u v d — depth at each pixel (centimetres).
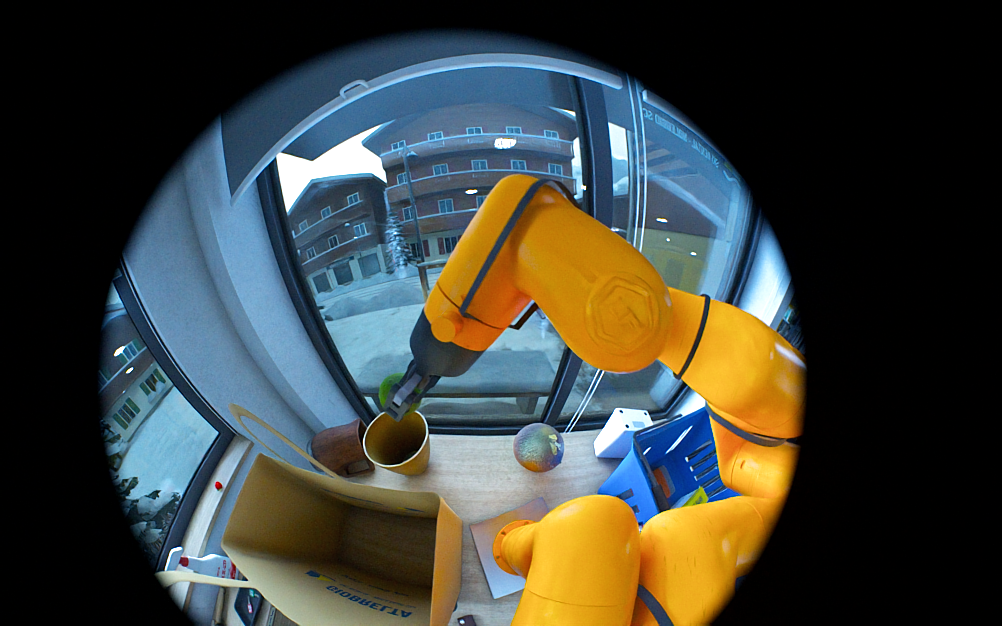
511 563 16.4
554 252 6.6
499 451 45.6
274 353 44.3
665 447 23.8
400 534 31.5
